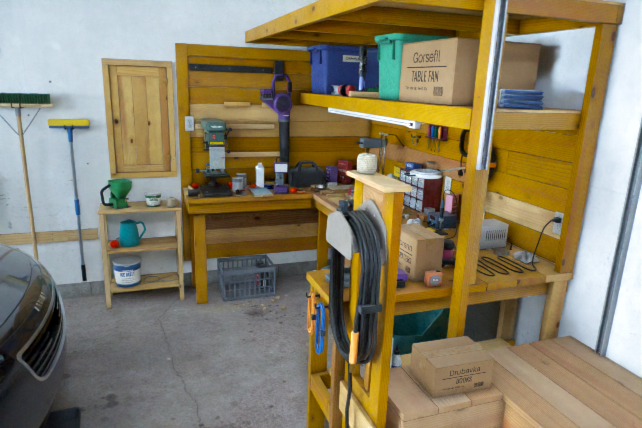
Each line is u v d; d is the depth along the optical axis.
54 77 3.624
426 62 2.504
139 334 3.532
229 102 4.060
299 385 3.002
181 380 3.010
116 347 3.352
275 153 4.306
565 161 2.505
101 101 3.771
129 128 3.891
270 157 4.324
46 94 3.561
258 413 2.735
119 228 4.059
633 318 2.214
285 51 4.119
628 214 2.204
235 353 3.329
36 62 3.561
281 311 3.964
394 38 2.809
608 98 2.267
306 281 4.582
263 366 3.189
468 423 2.014
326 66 3.849
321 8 2.337
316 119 4.378
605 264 2.333
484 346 2.766
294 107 4.281
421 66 2.548
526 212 2.771
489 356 2.054
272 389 2.953
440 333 2.821
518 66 2.420
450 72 2.324
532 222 2.733
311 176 4.250
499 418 2.070
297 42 4.094
